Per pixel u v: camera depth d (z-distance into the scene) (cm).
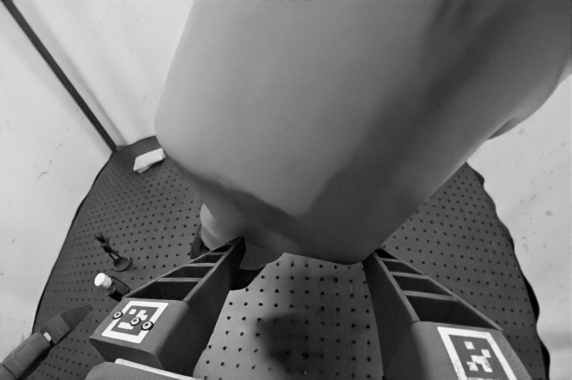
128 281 44.1
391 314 6.0
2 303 42.7
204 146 6.2
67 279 51.7
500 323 21.0
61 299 50.3
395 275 6.4
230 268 10.5
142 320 6.7
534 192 15.9
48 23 23.6
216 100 5.0
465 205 27.7
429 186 5.1
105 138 63.4
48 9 20.8
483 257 24.4
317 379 29.0
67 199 58.4
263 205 6.9
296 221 7.0
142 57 38.0
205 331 8.5
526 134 14.2
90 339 6.8
